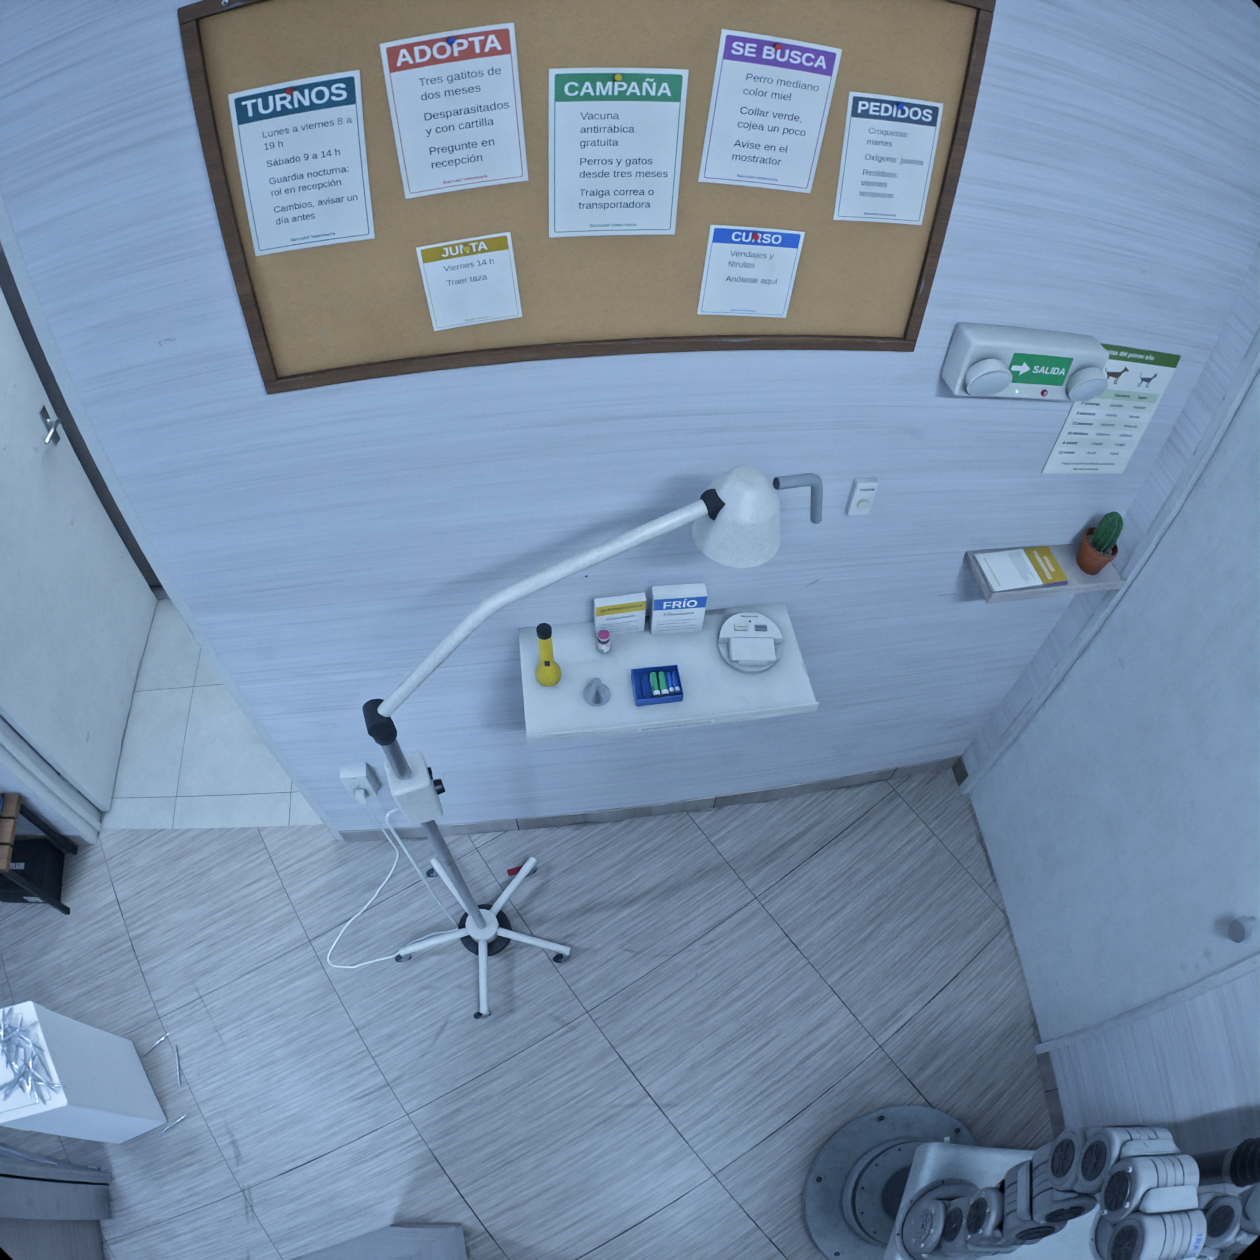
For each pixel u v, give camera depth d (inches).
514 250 35.36
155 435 40.05
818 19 26.61
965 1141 65.52
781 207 34.99
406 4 24.12
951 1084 71.48
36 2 17.82
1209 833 49.69
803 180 33.75
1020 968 79.59
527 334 39.52
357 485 46.45
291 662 59.64
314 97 26.73
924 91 29.62
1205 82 26.91
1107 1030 59.87
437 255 34.81
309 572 51.85
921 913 84.76
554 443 46.37
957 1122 67.06
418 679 41.91
